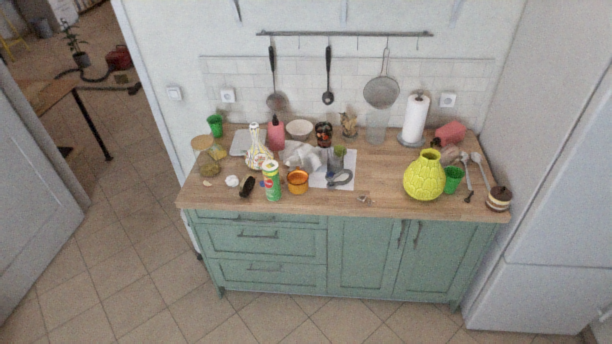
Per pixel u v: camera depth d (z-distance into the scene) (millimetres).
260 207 1488
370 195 1513
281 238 1699
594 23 1005
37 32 5581
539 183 1268
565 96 1131
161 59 1754
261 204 1490
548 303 1680
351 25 1567
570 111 1104
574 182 1166
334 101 1820
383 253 1712
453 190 1488
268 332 1983
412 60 1639
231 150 1749
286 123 1937
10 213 2072
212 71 1763
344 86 1758
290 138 1842
